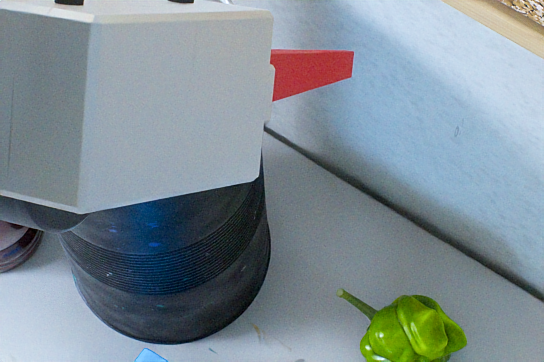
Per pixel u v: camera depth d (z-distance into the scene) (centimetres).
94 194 32.1
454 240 82.5
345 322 80.2
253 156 37.0
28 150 32.5
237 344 79.9
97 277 73.2
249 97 36.4
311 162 83.6
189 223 66.3
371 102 74.6
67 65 31.7
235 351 79.8
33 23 32.1
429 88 69.7
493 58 63.9
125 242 67.1
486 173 73.4
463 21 62.9
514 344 79.6
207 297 75.2
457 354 79.5
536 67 62.4
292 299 80.8
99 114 31.8
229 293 76.8
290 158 83.7
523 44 58.0
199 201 64.9
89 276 74.0
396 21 66.3
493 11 57.5
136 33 32.4
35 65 32.2
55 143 32.1
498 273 82.6
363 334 80.0
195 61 34.3
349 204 82.7
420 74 69.1
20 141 32.6
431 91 69.8
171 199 63.5
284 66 41.2
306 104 79.5
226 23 35.1
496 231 78.2
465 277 81.0
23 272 81.6
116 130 32.4
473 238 80.8
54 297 81.1
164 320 76.7
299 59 42.1
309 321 80.3
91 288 76.2
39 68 32.1
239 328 80.2
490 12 57.6
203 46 34.5
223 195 66.2
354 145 80.1
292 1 70.8
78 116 31.7
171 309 75.2
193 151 34.9
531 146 68.3
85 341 80.2
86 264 72.3
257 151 37.1
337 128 79.6
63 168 32.0
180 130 34.3
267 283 81.1
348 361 79.5
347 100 76.1
